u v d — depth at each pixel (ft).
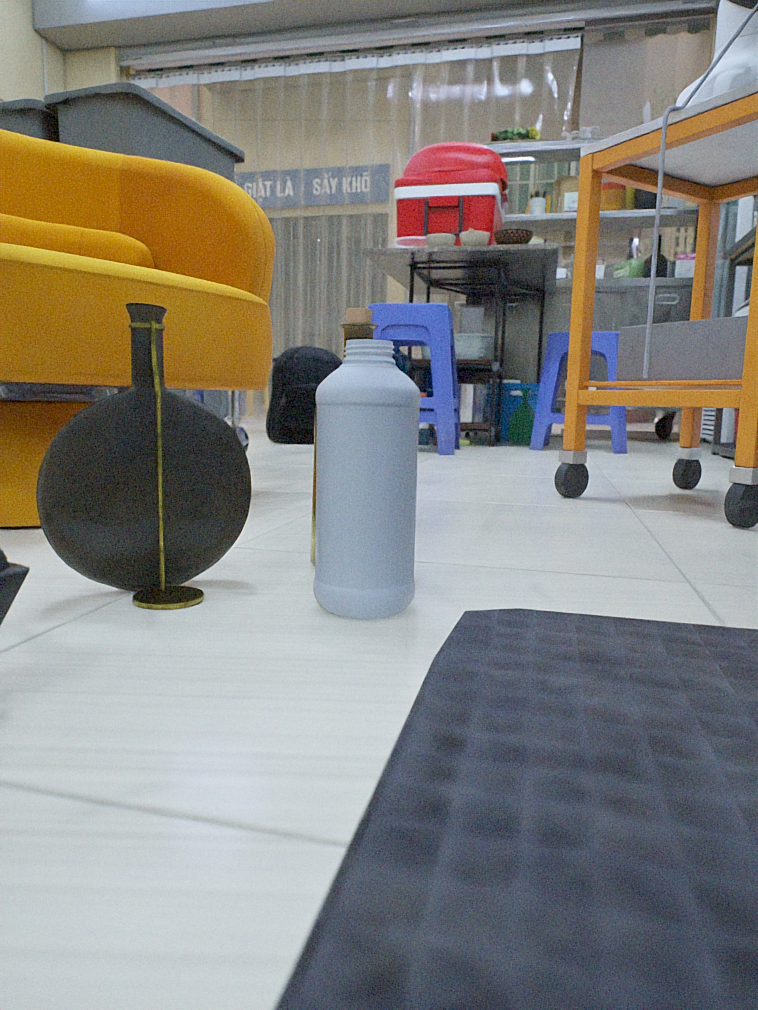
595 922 0.765
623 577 2.406
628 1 12.692
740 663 1.553
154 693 1.375
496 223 10.289
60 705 1.313
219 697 1.364
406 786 1.026
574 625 1.794
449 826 0.932
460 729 1.209
